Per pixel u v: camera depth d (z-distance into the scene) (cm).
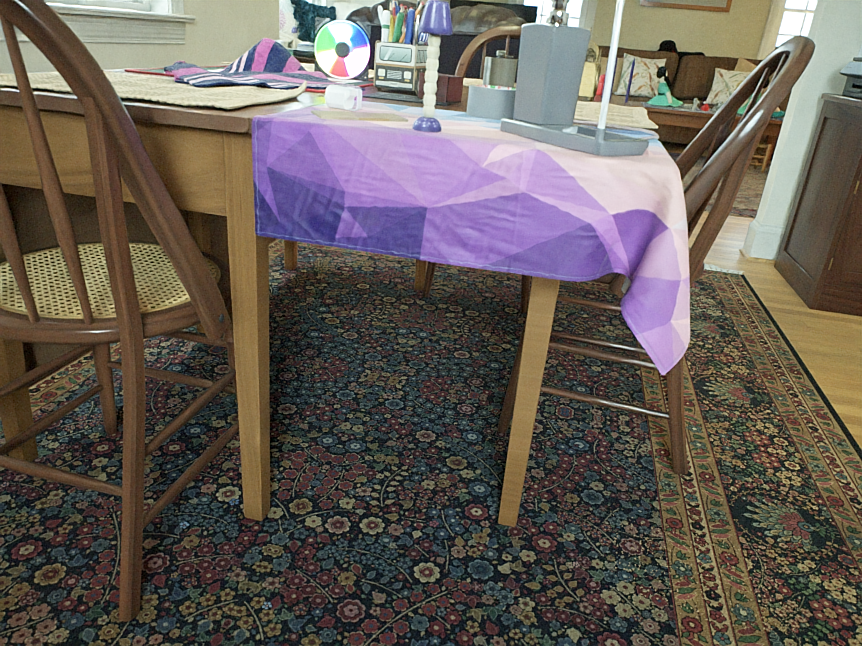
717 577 120.7
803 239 283.2
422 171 88.8
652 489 143.6
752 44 706.7
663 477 148.1
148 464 137.4
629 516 134.6
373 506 131.1
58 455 137.7
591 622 108.9
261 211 96.4
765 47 704.1
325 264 261.9
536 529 128.7
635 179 83.2
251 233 102.5
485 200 88.3
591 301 176.0
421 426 159.3
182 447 143.7
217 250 201.7
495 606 110.4
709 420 173.4
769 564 124.9
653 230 85.0
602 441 159.7
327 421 158.0
